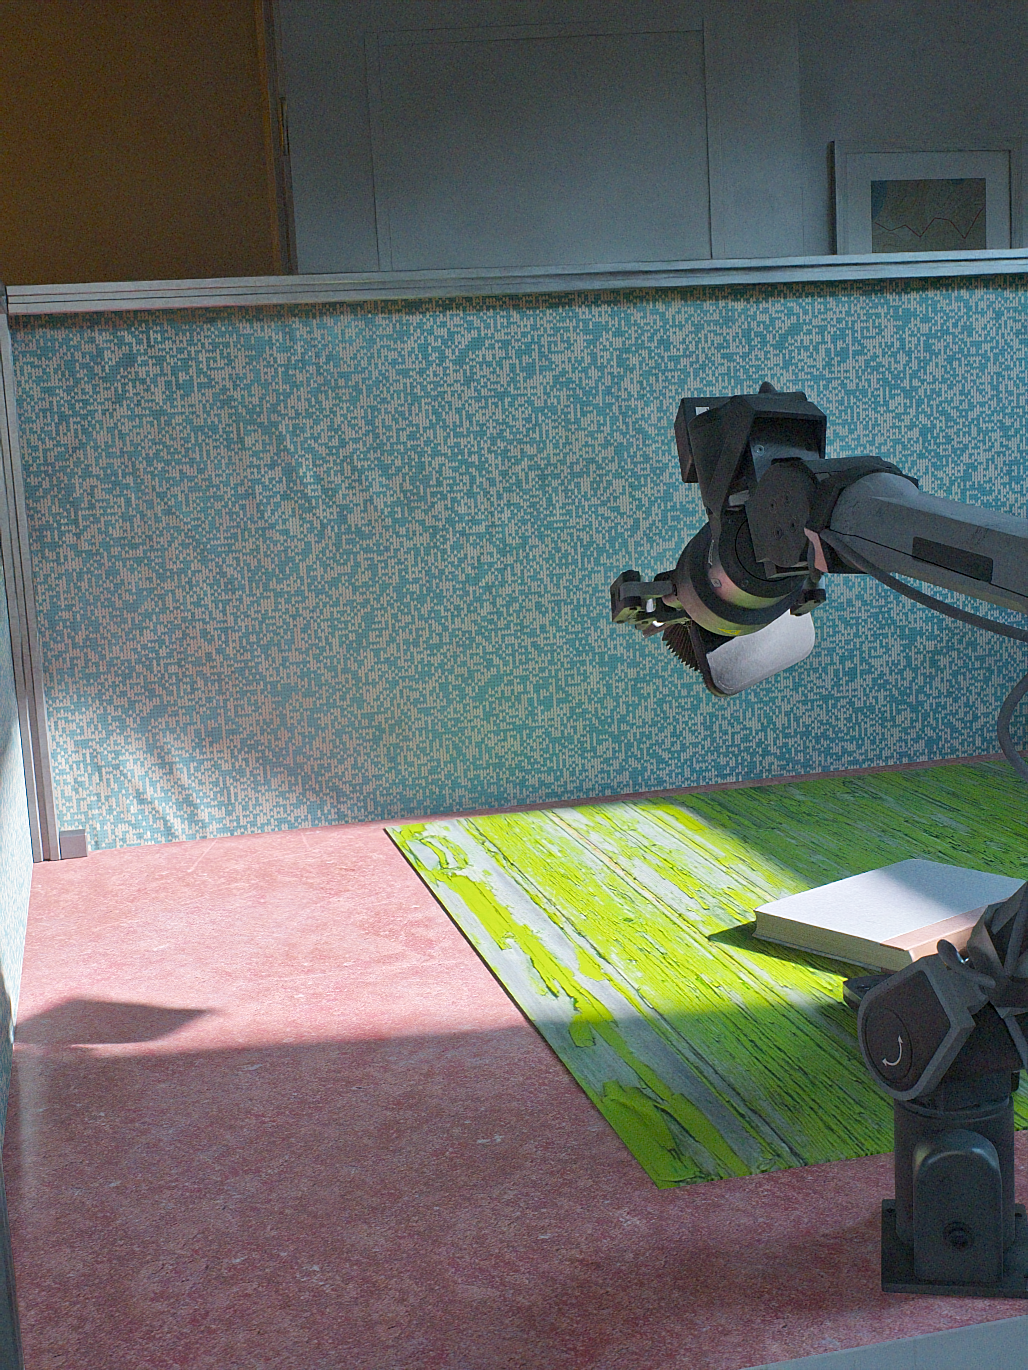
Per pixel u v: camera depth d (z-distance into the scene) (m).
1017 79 3.164
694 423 1.071
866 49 3.088
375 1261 0.994
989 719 2.238
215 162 4.991
